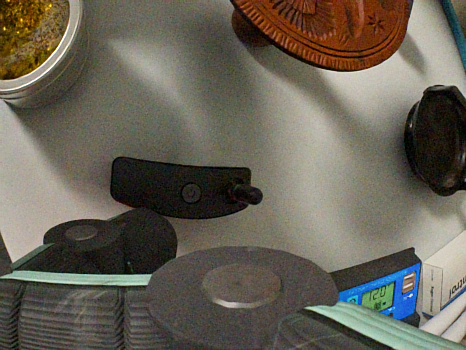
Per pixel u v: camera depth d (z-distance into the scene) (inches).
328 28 4.92
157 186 6.01
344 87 9.15
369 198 9.53
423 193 10.46
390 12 5.41
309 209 8.81
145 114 7.33
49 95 6.06
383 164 9.71
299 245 8.73
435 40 10.84
